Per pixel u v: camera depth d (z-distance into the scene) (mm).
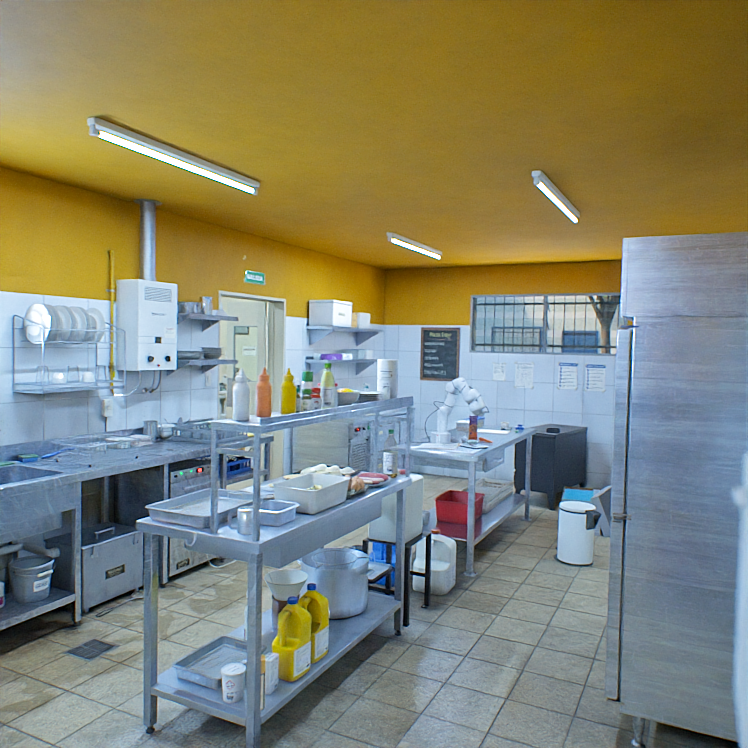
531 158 3408
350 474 3598
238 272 5780
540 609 4030
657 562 2547
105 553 3925
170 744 2602
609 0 1856
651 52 2173
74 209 4257
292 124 2958
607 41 2103
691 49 2146
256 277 6012
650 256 2528
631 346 2582
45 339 3871
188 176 3923
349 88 2530
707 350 2450
